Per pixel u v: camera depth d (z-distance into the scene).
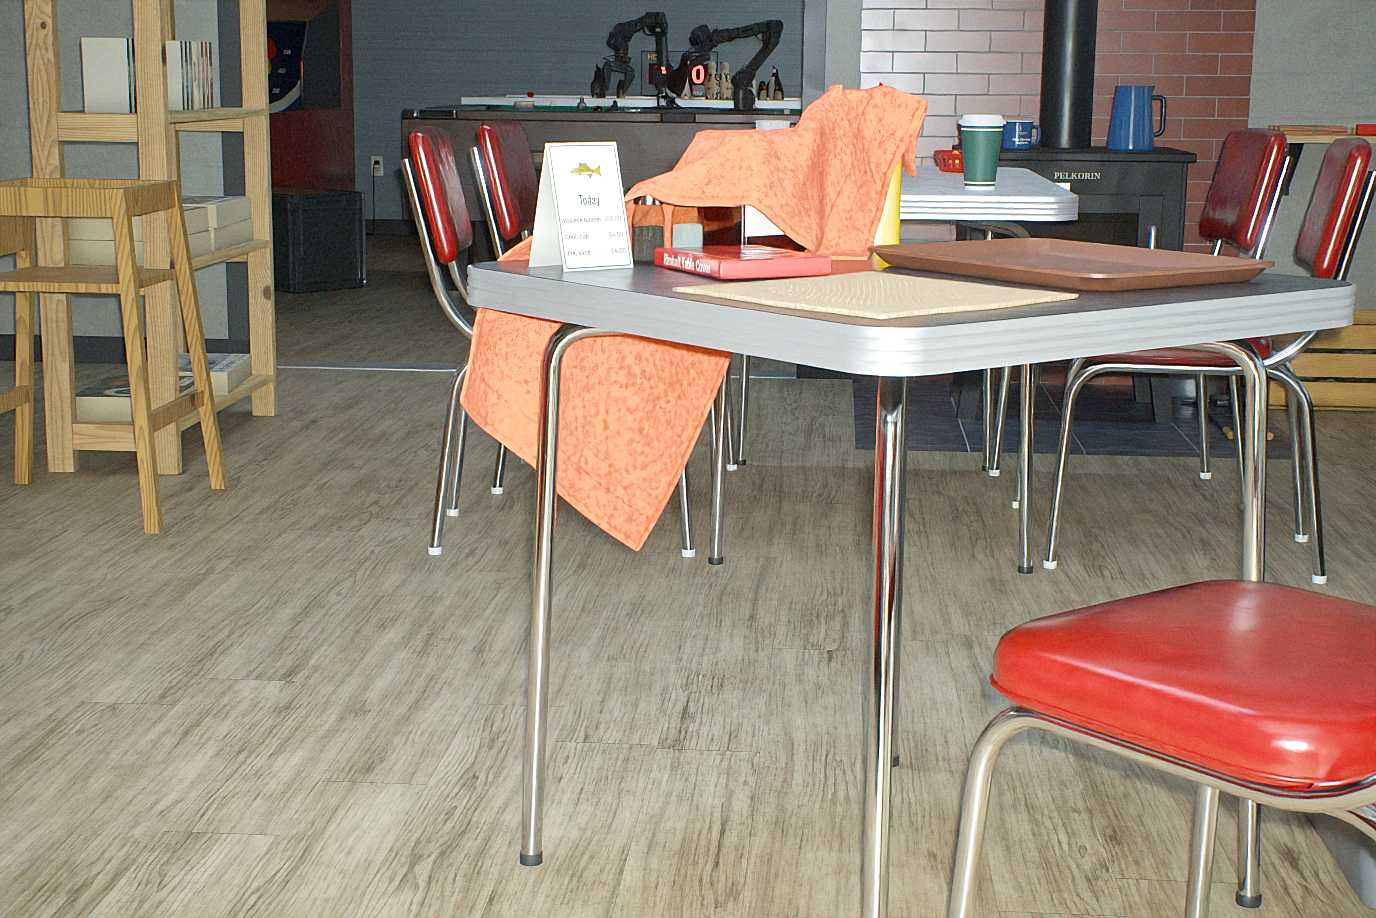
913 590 3.940
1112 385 6.514
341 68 11.653
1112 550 4.289
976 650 3.536
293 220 8.860
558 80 11.872
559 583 3.964
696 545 4.292
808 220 2.528
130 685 3.289
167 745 3.002
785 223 2.488
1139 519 4.590
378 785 2.843
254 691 3.263
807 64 6.449
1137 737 1.720
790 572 4.070
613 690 3.286
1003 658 1.847
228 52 6.577
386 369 6.725
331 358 6.970
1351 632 1.848
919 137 6.440
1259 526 2.379
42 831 2.665
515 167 4.793
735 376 6.644
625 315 2.177
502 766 2.924
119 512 4.550
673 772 2.907
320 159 11.214
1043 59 5.975
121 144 6.663
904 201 3.909
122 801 2.774
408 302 8.645
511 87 11.899
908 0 6.366
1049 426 5.747
